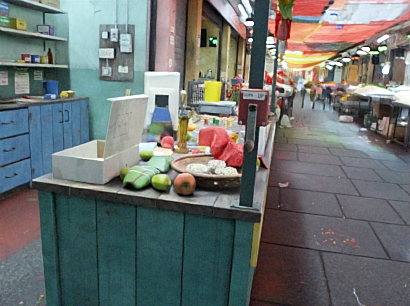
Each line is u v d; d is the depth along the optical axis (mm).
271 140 2085
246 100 890
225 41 7164
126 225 1090
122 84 3708
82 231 1137
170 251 1071
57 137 3302
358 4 6086
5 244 2028
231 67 10123
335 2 6206
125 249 1110
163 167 1250
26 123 2856
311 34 10582
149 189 1096
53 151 3264
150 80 1722
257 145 939
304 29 9618
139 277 1119
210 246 1034
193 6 4533
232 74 10158
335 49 15576
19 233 2180
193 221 1031
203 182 1125
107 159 1127
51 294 1206
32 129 2938
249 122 886
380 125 7225
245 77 12302
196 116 2937
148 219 1067
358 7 6269
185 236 1048
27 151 2902
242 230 980
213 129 1393
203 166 1225
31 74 3497
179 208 1010
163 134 1746
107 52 3611
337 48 15140
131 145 1298
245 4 6761
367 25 8607
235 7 7043
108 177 1146
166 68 3557
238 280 1015
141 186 1069
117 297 1157
